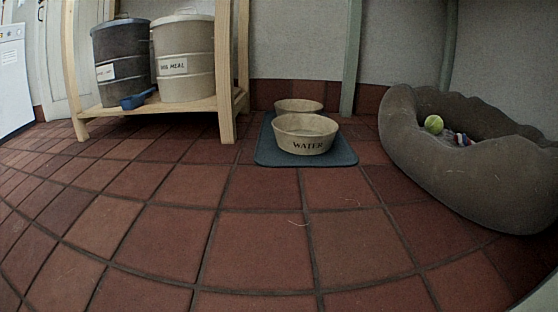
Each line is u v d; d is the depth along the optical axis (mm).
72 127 646
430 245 250
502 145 223
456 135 464
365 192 386
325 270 228
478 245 227
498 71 499
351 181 421
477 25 549
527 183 170
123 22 426
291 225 304
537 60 303
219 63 462
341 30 744
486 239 231
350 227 301
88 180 328
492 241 223
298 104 822
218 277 207
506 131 402
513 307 79
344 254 252
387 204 353
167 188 358
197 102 552
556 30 183
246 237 275
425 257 230
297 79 823
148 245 227
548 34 223
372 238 277
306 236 283
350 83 783
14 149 352
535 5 228
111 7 531
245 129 673
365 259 242
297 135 470
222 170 438
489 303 125
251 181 408
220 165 460
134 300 143
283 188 392
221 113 520
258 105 860
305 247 264
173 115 804
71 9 308
